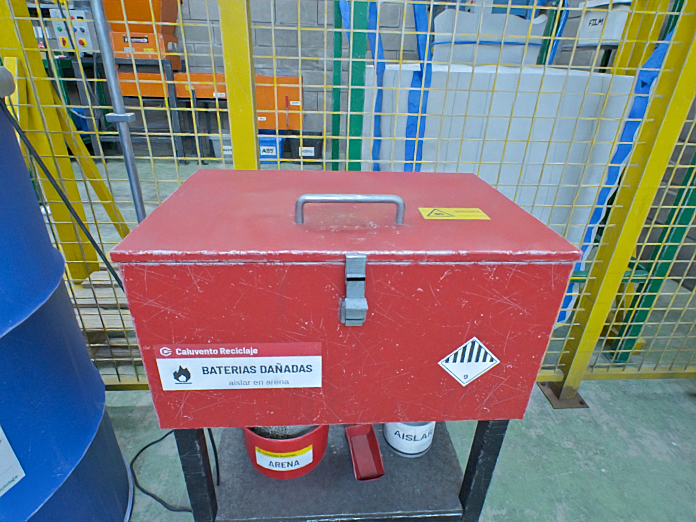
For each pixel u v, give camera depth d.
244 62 0.753
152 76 3.413
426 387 0.582
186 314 0.500
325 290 0.496
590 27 2.098
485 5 0.756
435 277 0.497
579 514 0.913
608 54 2.306
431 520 0.765
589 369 1.213
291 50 3.926
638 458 1.049
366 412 0.597
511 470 1.007
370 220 0.564
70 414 0.665
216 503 0.737
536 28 1.228
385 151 1.164
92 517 0.734
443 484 0.803
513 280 0.506
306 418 0.596
